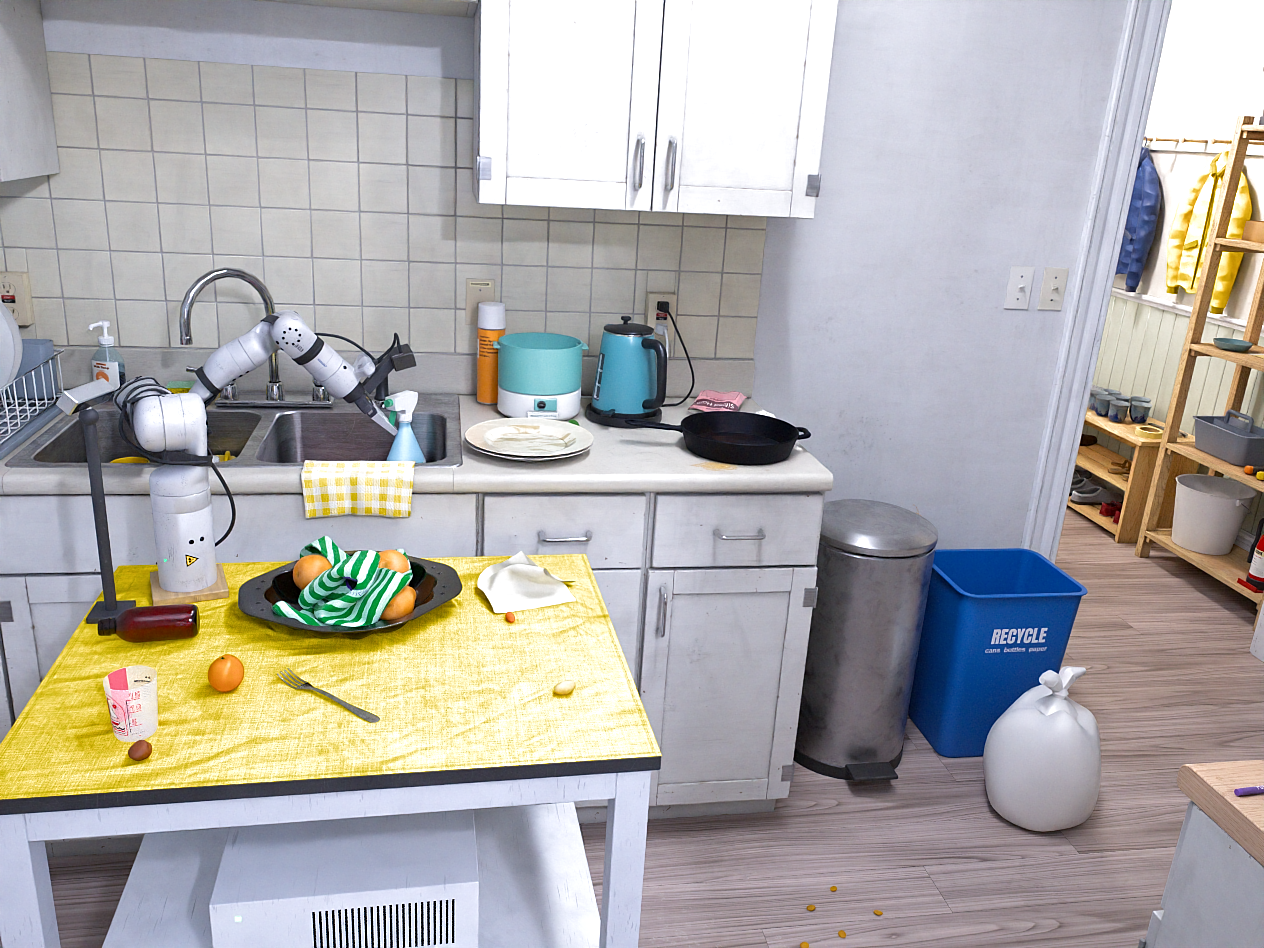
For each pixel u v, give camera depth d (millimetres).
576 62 2039
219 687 1439
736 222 2541
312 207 2362
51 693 1431
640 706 1487
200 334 2412
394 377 2501
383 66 2293
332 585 1639
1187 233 4331
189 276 2366
